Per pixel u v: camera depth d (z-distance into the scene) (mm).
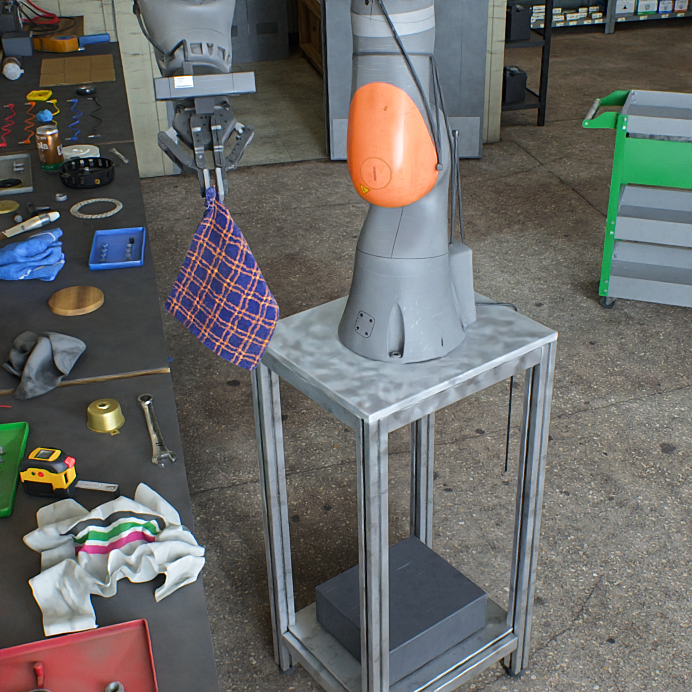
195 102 1271
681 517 2814
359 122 1625
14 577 1385
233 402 3395
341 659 2196
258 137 5910
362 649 1963
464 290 1898
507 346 1852
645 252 4073
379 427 1693
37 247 2230
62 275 2237
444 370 1783
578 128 5910
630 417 3256
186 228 4732
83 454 1636
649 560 2665
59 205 2612
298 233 4646
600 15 7965
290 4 7786
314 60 7050
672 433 3171
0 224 2508
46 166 2813
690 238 3634
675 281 3944
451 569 2290
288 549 2182
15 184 2726
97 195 2669
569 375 3492
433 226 1774
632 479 2971
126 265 2259
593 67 7119
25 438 1659
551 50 7586
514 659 2297
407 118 1605
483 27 5122
